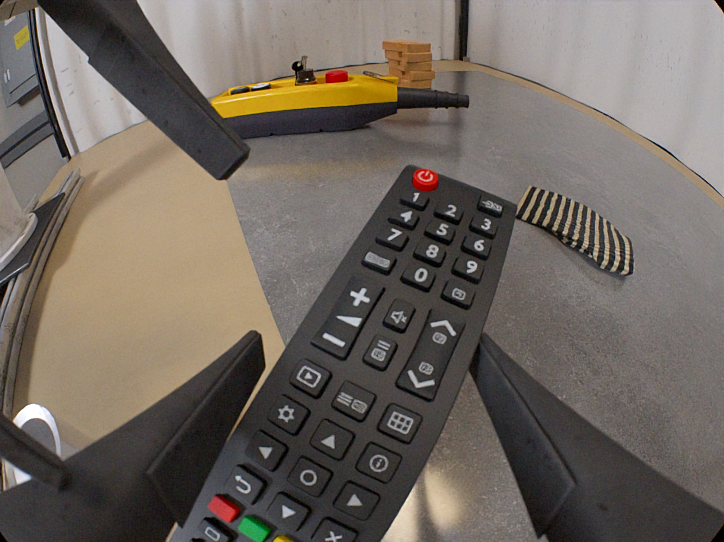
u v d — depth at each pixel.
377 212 0.111
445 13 0.829
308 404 0.079
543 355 0.175
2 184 0.203
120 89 0.065
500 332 0.190
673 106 0.406
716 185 0.361
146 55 0.059
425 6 0.787
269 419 0.075
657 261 0.224
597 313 0.192
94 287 0.238
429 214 0.110
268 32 0.680
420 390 0.078
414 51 0.534
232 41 0.644
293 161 0.367
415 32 0.833
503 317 0.198
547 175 0.332
